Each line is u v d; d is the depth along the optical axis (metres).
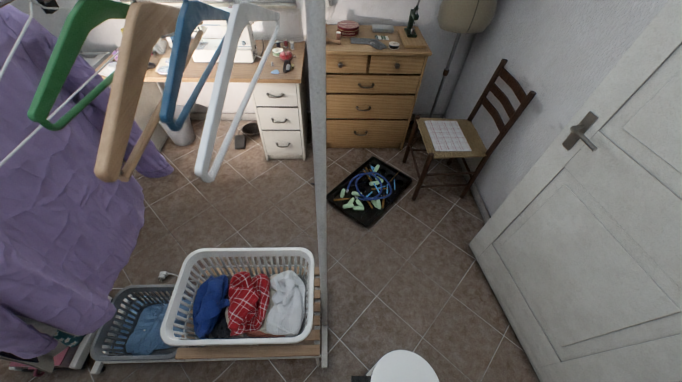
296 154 2.256
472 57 2.149
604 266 1.011
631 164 0.893
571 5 1.281
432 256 1.794
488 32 1.936
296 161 2.313
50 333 0.684
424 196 2.112
